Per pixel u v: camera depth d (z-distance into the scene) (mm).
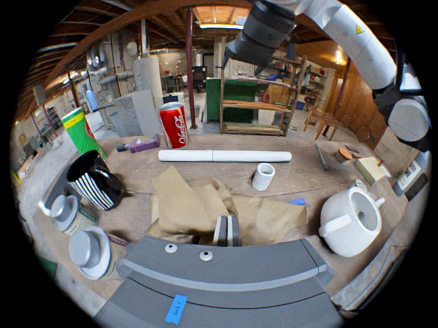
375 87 63
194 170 260
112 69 1485
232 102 1709
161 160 270
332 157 309
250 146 336
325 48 1666
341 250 81
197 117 2610
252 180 242
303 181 237
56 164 1161
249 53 203
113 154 291
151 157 288
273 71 4439
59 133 2721
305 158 301
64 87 2351
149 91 1494
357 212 127
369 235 55
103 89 1608
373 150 2007
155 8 712
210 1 756
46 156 1294
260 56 207
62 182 166
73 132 146
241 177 248
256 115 2230
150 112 1655
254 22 119
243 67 4377
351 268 65
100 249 67
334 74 3218
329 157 308
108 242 78
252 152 273
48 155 1346
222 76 1328
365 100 2058
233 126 1956
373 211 86
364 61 53
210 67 5804
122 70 1794
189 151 270
